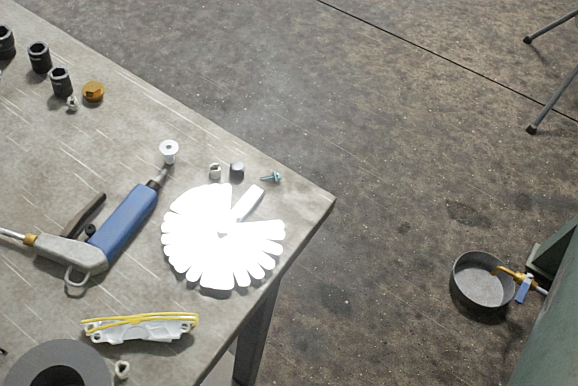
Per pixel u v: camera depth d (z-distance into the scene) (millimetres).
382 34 2246
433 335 1500
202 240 665
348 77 2095
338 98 2028
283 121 1957
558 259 1522
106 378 520
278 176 722
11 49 856
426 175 1823
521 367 1019
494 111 1999
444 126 1953
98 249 640
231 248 657
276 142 1899
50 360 529
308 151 1877
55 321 613
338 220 1714
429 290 1579
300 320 1521
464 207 1750
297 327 1509
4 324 610
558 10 2359
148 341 601
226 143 768
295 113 1981
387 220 1717
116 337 588
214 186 721
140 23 2270
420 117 1977
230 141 771
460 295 1535
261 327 941
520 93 2058
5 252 663
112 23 2267
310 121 1959
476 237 1685
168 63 2129
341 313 1535
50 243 644
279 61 2144
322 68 2123
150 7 2333
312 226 690
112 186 722
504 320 1527
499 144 1907
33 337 602
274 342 1484
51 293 633
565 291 1062
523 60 2164
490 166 1849
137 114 799
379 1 2375
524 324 1520
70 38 896
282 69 2117
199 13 2314
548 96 2049
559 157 1876
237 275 637
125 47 2181
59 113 798
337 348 1476
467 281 1593
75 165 742
